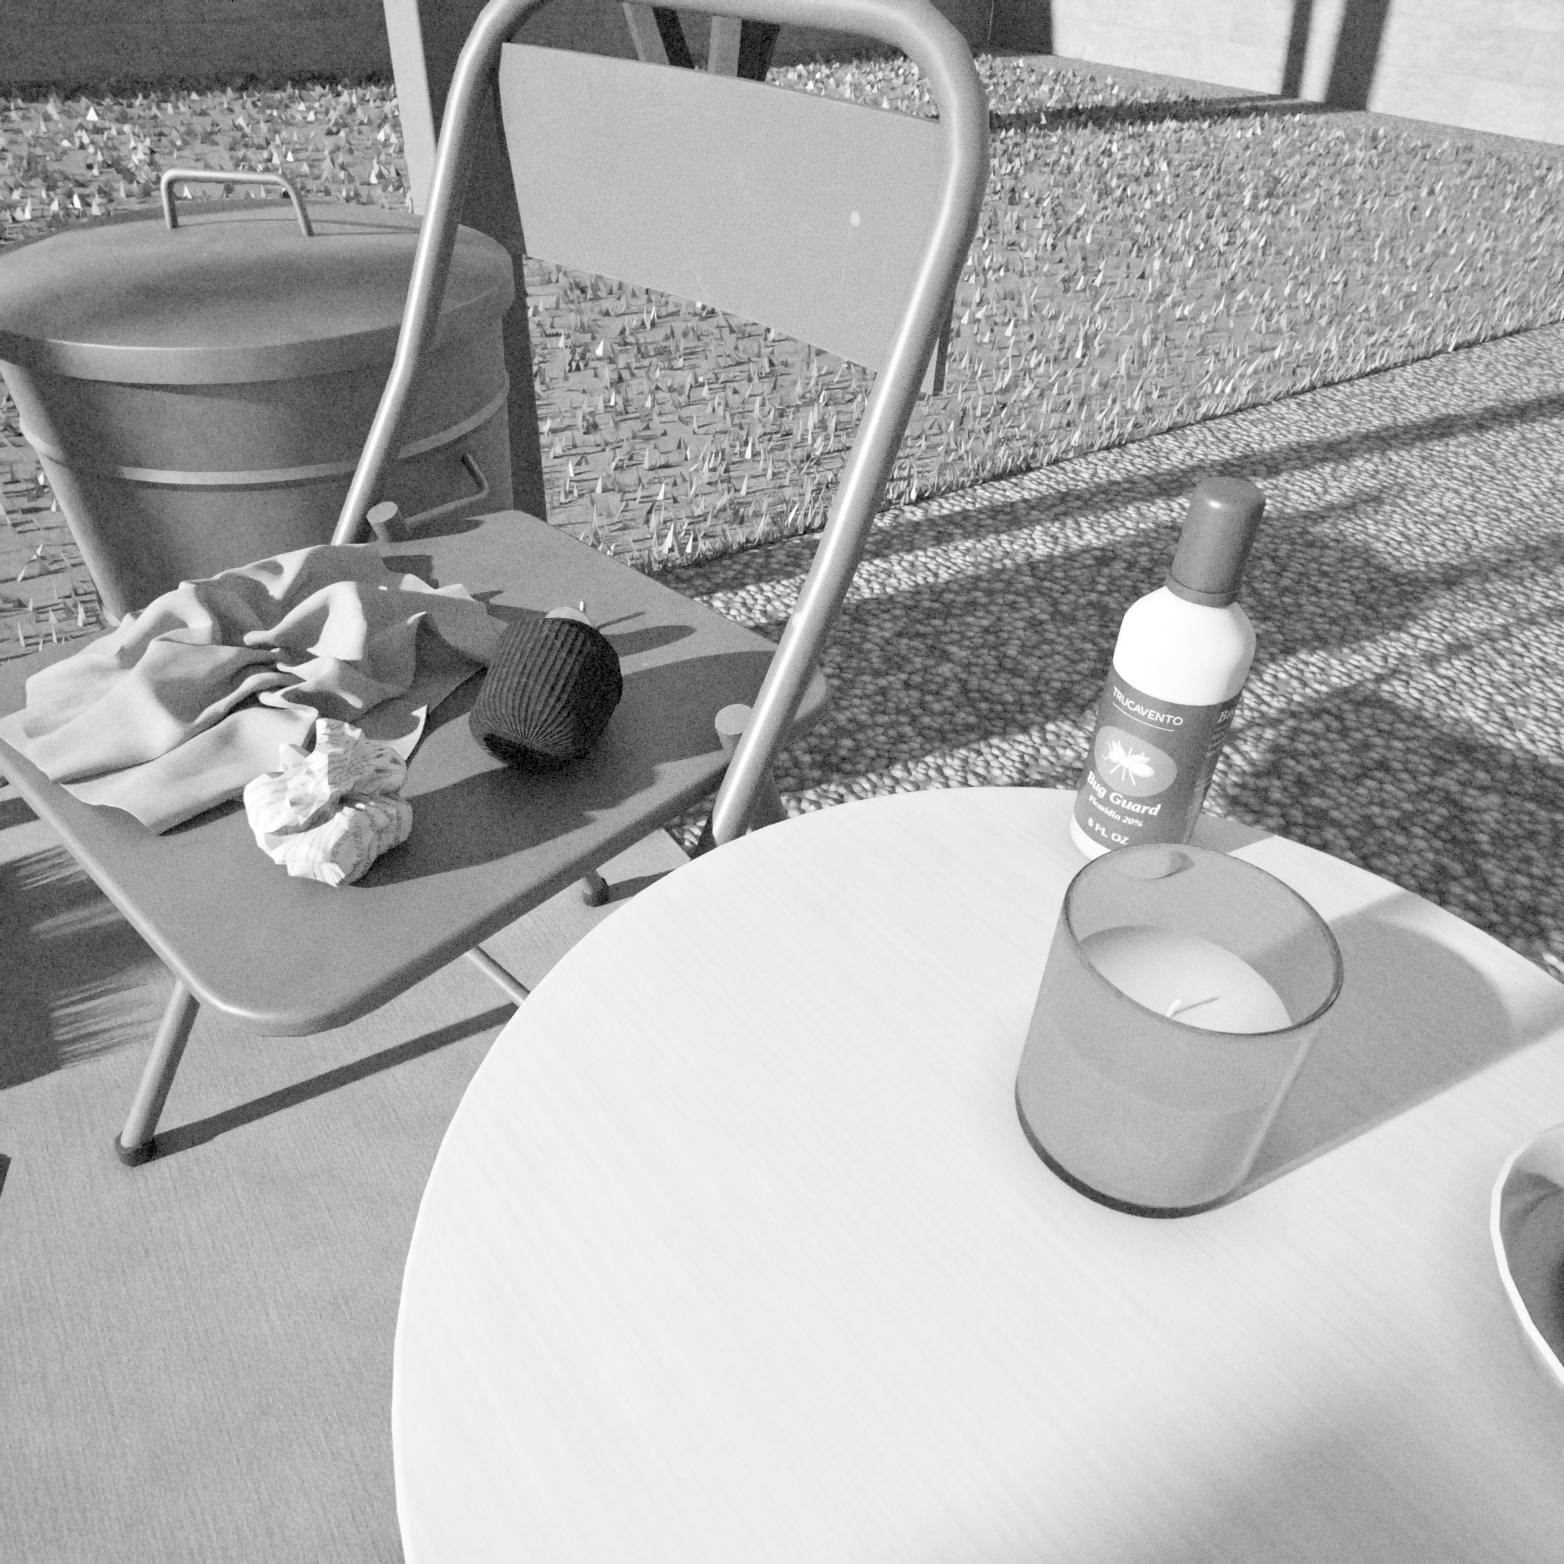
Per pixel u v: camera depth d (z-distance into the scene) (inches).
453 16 44.94
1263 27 241.06
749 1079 15.70
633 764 23.99
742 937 17.78
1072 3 275.56
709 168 25.64
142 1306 32.71
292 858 19.97
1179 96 233.53
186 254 33.98
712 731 25.01
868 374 96.58
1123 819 18.52
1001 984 17.23
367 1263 33.96
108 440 32.78
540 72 27.23
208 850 21.44
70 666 24.99
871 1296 13.37
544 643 23.20
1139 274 125.04
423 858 21.49
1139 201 154.30
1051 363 96.99
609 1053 15.95
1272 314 115.06
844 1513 11.58
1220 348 105.81
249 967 19.24
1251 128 198.07
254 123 173.23
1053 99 222.11
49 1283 33.12
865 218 22.92
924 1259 13.75
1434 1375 12.90
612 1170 14.52
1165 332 108.99
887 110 21.72
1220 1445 12.23
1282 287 123.15
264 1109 37.96
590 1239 13.78
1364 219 148.75
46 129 163.62
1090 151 180.05
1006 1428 12.28
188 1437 30.07
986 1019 16.69
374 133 165.69
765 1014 16.60
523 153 28.72
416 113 47.22
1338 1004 17.18
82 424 32.70
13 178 139.60
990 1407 12.44
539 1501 11.56
